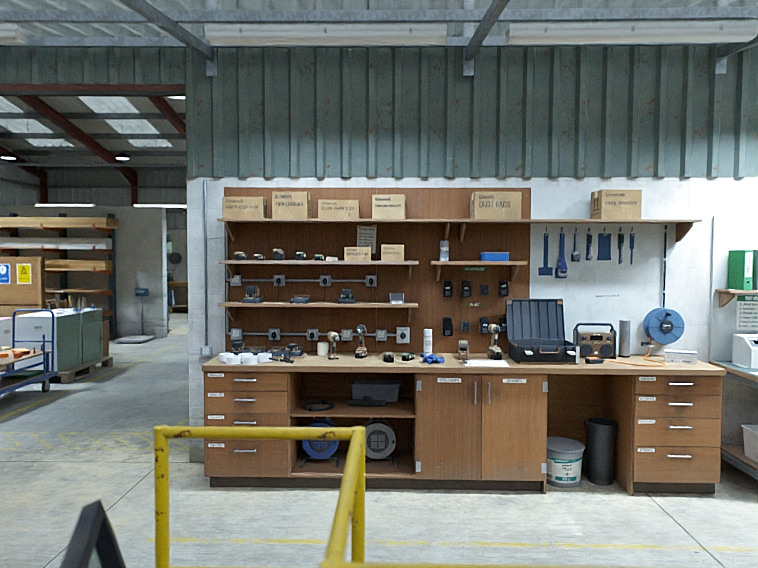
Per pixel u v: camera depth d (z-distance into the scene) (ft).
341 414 13.669
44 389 23.274
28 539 11.454
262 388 13.575
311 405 14.473
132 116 43.887
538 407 13.463
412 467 14.214
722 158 14.986
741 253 14.449
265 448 13.635
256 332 15.375
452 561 10.641
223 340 15.468
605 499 13.377
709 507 13.007
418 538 11.489
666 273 15.090
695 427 13.409
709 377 13.353
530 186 15.127
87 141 47.277
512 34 12.078
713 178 15.025
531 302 14.968
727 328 15.113
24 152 51.747
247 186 15.276
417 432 13.546
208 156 15.250
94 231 38.218
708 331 15.198
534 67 14.955
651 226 15.045
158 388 24.185
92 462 15.630
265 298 15.330
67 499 13.293
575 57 14.949
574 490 13.871
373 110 15.007
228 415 13.619
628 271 15.107
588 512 12.696
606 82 14.868
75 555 4.782
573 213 15.071
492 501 13.222
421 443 13.555
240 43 12.433
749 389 15.243
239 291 15.336
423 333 15.286
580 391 15.288
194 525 12.018
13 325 23.736
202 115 15.206
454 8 14.869
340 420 15.452
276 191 15.201
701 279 15.143
